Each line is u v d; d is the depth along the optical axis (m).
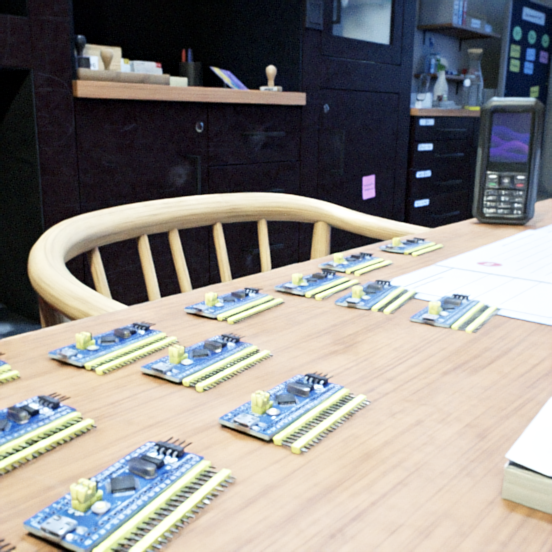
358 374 0.289
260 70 2.074
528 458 0.193
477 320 0.361
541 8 6.156
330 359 0.306
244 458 0.217
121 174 1.543
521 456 0.193
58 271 0.592
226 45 2.147
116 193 1.540
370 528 0.180
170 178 1.658
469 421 0.245
